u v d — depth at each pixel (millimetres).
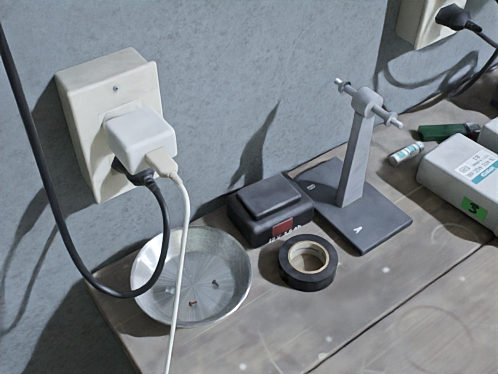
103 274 577
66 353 650
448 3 629
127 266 584
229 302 534
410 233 616
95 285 446
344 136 736
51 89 436
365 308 548
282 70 586
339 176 663
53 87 436
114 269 581
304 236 588
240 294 525
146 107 431
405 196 656
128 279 572
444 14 624
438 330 530
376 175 682
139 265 546
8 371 606
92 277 442
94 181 467
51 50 417
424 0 611
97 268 594
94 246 571
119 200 554
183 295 542
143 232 605
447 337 525
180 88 515
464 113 770
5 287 530
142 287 454
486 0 749
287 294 559
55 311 594
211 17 489
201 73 520
